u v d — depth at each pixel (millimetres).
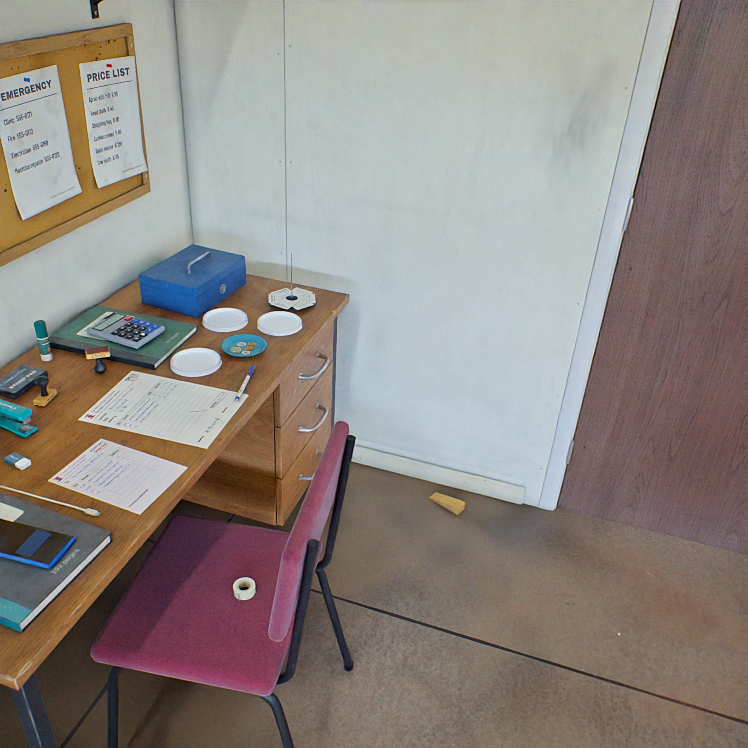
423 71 1929
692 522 2365
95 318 1895
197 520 1731
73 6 1698
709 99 1766
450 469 2544
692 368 2111
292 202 2240
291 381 1901
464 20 1837
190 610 1509
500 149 1964
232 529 1712
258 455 1972
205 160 2264
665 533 2419
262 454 1965
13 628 1098
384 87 1981
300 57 2014
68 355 1766
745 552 2357
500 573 2249
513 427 2386
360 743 1763
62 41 1661
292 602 1263
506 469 2477
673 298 2029
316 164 2154
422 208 2116
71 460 1437
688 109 1790
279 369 1764
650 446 2278
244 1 1988
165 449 1482
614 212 1951
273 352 1830
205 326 1919
